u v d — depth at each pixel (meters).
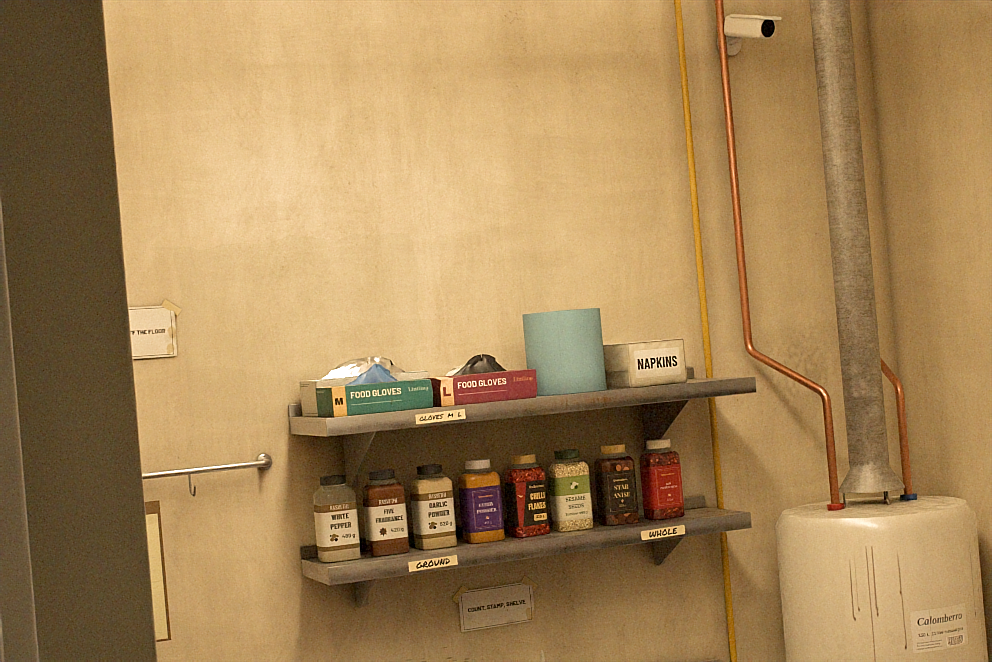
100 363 0.360
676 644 4.429
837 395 4.638
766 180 4.581
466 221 4.257
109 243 0.362
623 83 4.433
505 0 4.319
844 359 4.303
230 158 4.041
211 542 3.991
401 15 4.214
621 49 4.435
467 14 4.279
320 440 4.097
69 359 0.357
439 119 4.241
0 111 0.353
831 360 4.635
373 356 4.039
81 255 0.359
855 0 4.707
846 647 4.112
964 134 4.364
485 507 4.074
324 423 3.785
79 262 0.359
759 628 4.522
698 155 4.507
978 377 4.387
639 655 4.389
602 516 4.220
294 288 4.087
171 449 3.964
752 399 4.540
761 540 4.534
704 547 4.470
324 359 4.108
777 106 4.602
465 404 3.906
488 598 4.236
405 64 4.213
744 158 4.558
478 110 4.280
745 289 4.483
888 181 4.686
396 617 4.151
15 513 0.277
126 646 0.360
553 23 4.366
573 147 4.373
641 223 4.437
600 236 4.392
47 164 0.357
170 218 3.983
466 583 4.221
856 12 4.707
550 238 4.340
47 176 0.357
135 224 3.953
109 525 0.359
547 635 4.296
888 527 4.077
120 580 0.360
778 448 4.564
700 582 4.462
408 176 4.205
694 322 4.484
